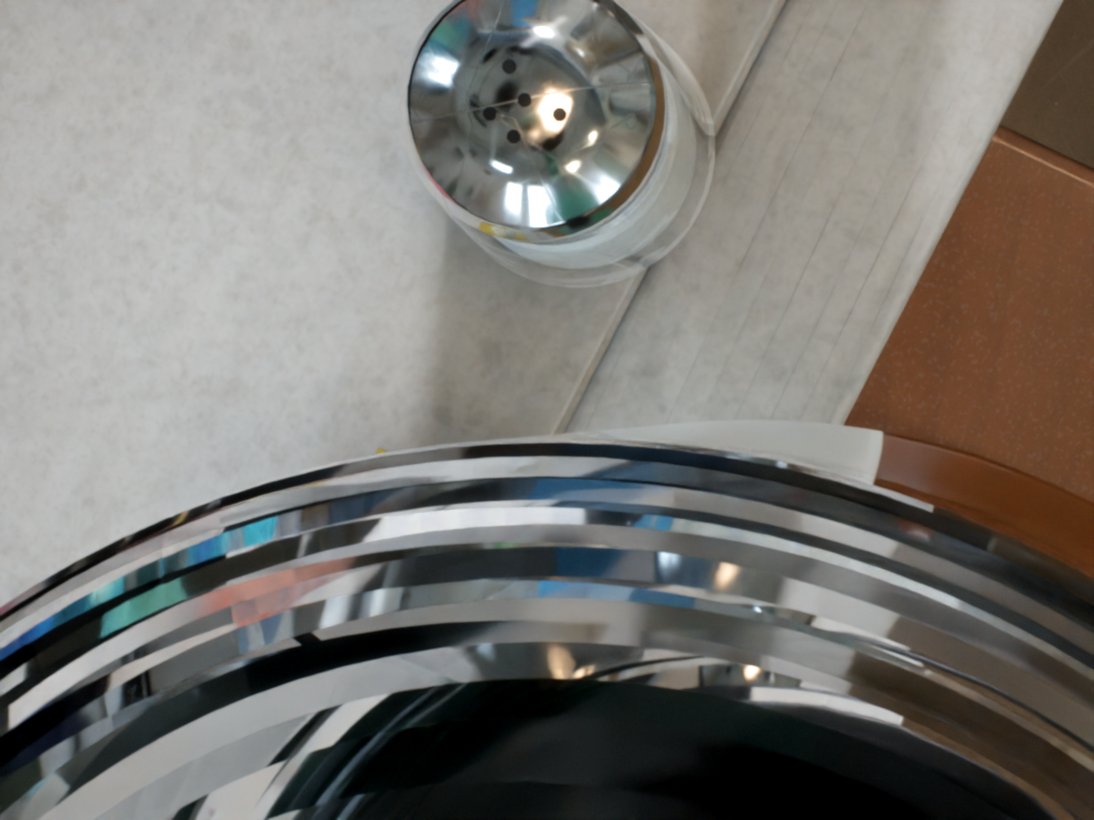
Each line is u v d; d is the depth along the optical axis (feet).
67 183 1.475
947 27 1.437
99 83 1.473
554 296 1.455
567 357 1.455
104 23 1.472
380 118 1.461
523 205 1.181
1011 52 1.435
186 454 1.472
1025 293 2.400
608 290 1.453
